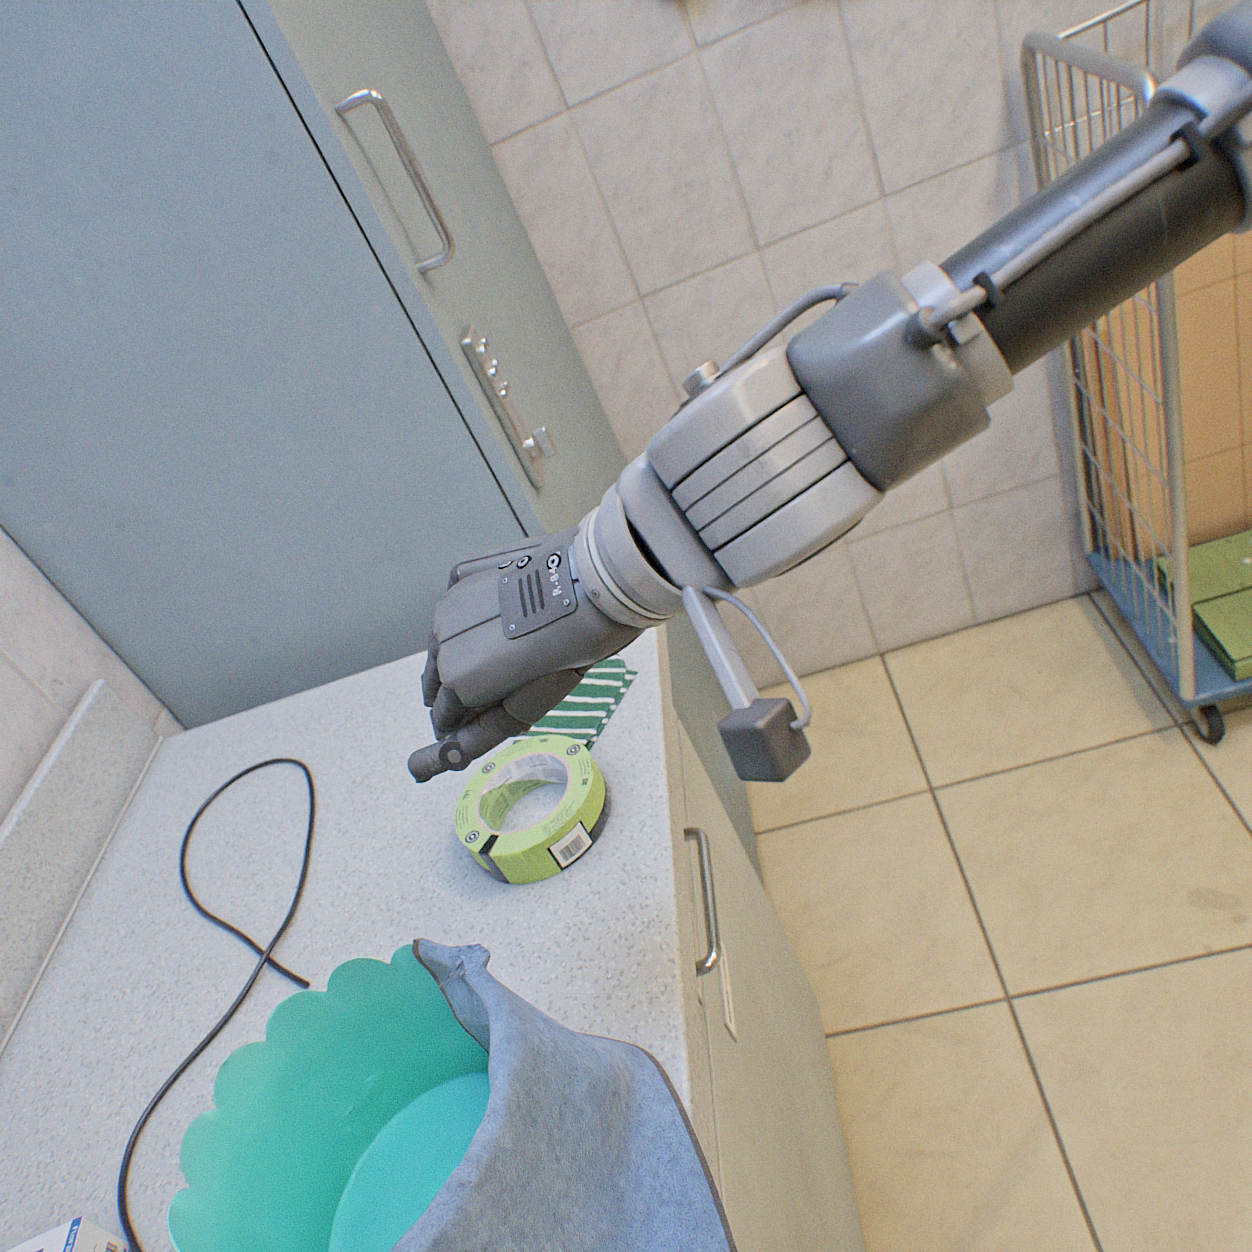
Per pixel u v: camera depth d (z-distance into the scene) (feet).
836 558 6.263
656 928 2.087
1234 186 0.963
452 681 1.460
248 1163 1.732
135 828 3.233
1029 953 4.761
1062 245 1.007
